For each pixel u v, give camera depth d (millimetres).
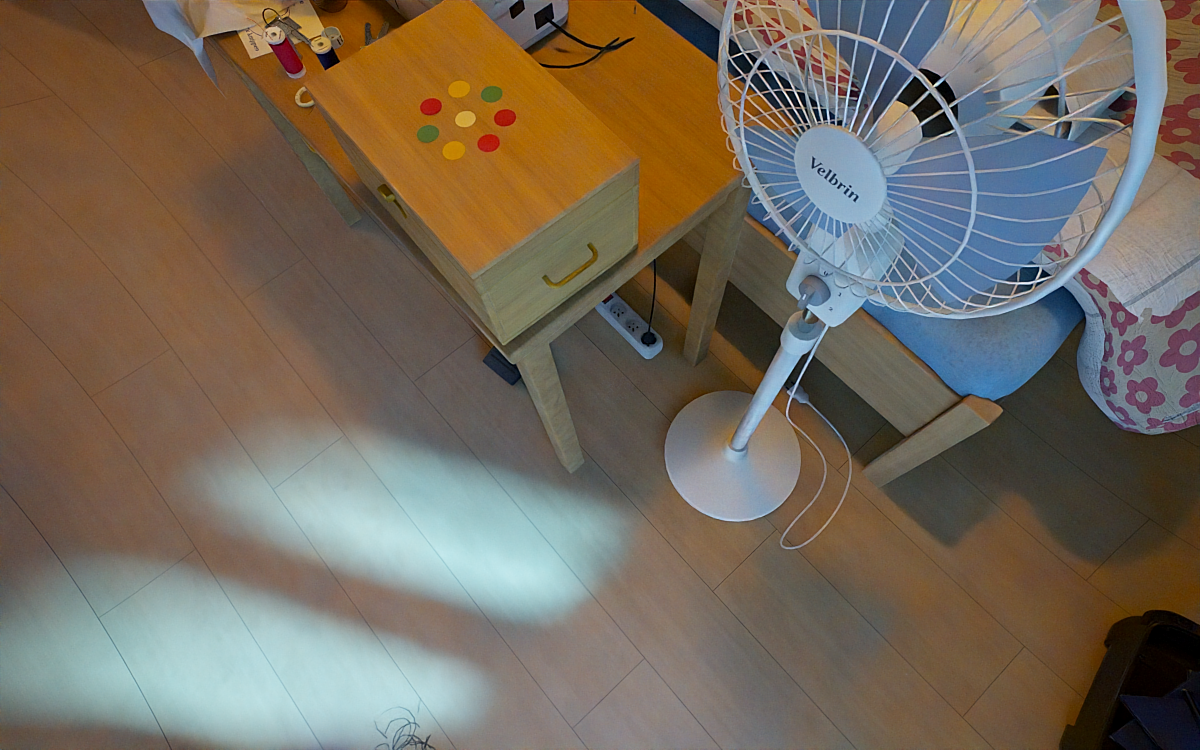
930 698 1235
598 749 1223
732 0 454
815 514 1364
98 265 1639
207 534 1392
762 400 1037
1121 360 878
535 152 612
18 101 1806
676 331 1525
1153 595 1294
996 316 916
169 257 1644
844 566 1325
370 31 878
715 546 1347
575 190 596
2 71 1834
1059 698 1233
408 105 638
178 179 1729
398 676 1279
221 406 1496
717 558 1338
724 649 1277
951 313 479
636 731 1231
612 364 1501
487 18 676
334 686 1277
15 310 1597
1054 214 848
